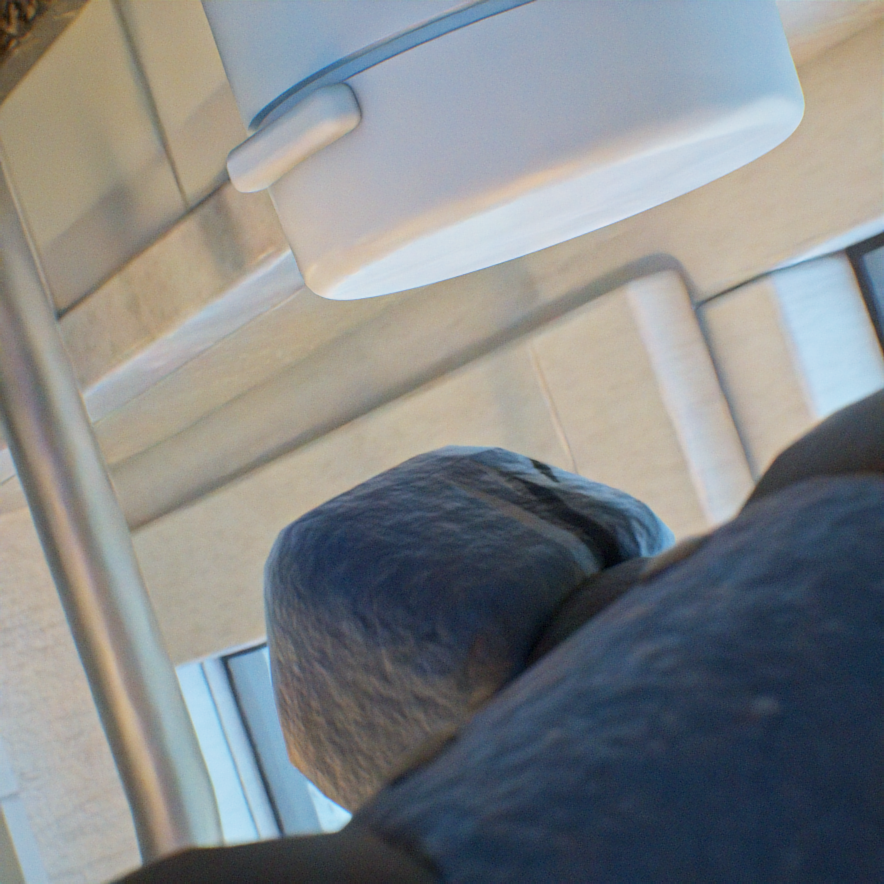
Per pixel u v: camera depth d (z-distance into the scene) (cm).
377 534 10.7
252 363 92.2
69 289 93.0
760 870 5.4
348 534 10.8
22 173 93.8
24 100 91.5
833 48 64.3
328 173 15.6
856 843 5.5
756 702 5.7
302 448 94.9
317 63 15.4
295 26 15.5
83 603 60.3
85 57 85.2
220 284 70.7
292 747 11.3
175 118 80.2
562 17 15.0
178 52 78.5
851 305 70.6
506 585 10.3
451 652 10.2
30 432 60.5
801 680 5.7
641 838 5.4
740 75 15.5
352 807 11.1
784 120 16.0
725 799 5.5
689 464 71.5
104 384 82.3
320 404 97.3
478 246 16.6
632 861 5.4
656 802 5.5
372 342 91.9
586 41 15.0
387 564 10.5
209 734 115.5
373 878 5.4
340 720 10.9
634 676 5.9
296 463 95.4
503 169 15.0
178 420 105.0
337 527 10.8
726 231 70.6
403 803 5.8
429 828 5.6
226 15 16.1
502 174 15.0
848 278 70.7
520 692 6.1
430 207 15.2
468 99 15.0
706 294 72.5
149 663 60.4
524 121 15.0
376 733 10.7
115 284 77.7
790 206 67.7
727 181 69.9
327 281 16.2
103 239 88.6
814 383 69.6
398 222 15.3
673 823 5.5
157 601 113.0
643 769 5.6
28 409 60.4
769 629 5.8
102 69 84.3
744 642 5.8
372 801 6.1
